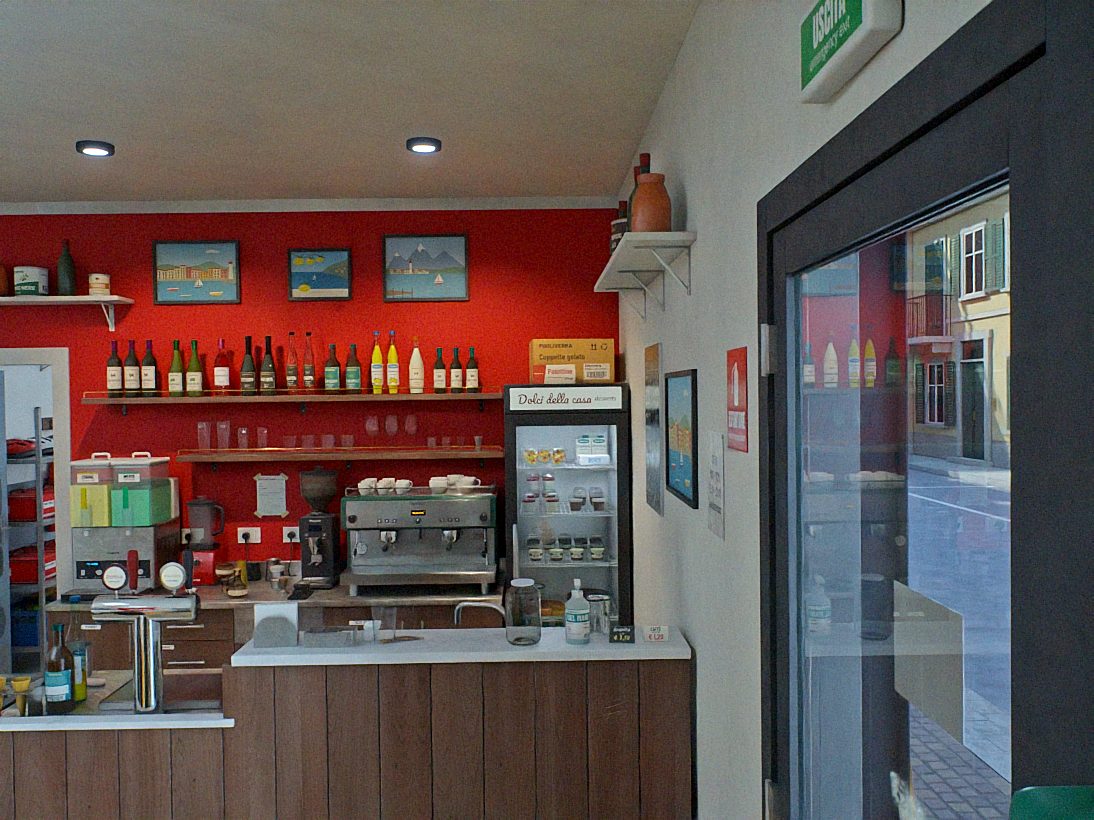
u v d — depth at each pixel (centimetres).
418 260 487.2
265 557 490.1
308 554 464.4
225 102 325.6
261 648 268.4
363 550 453.5
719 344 227.0
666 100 309.5
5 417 658.8
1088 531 74.5
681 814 265.0
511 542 430.9
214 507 474.9
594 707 264.1
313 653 262.5
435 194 479.7
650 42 274.9
